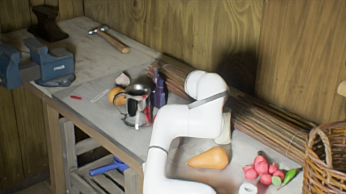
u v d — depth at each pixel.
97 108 1.803
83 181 2.016
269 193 1.389
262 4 1.743
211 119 1.222
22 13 2.471
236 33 1.878
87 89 1.933
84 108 1.801
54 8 2.574
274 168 1.449
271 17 1.729
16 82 1.871
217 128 1.224
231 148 1.581
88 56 2.223
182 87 1.812
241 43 1.873
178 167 1.486
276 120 1.559
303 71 1.693
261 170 1.408
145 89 1.698
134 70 2.095
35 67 1.920
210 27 1.976
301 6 1.624
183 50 2.148
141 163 1.539
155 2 2.198
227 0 1.864
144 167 1.497
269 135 1.530
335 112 1.646
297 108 1.761
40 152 2.855
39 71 1.938
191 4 2.022
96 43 2.359
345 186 1.140
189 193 1.139
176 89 1.835
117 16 2.463
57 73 1.969
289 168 1.494
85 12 2.688
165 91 1.931
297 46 1.682
